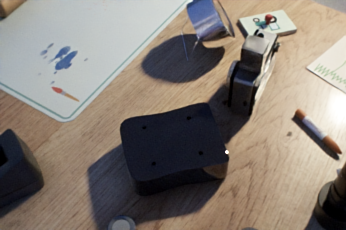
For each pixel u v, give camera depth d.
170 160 0.525
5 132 0.522
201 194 0.541
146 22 0.736
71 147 0.585
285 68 0.671
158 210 0.528
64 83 0.652
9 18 0.748
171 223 0.517
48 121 0.612
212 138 0.544
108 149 0.582
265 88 0.646
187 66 0.675
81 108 0.623
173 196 0.539
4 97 0.640
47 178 0.556
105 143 0.588
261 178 0.554
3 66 0.676
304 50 0.696
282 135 0.594
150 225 0.516
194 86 0.650
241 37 0.715
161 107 0.626
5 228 0.514
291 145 0.584
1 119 0.615
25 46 0.703
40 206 0.531
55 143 0.589
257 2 0.771
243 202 0.533
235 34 0.719
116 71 0.667
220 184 0.549
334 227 0.498
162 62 0.681
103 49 0.697
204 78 0.659
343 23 0.737
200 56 0.688
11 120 0.613
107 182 0.552
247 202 0.533
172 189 0.545
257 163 0.567
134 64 0.678
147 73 0.666
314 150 0.579
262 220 0.519
